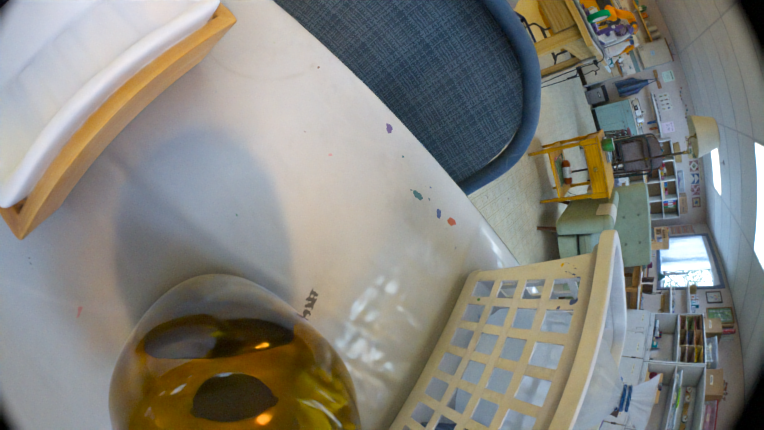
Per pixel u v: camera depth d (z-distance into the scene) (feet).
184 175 0.355
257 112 0.425
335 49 0.885
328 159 0.495
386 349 0.527
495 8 0.651
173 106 0.347
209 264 0.367
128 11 0.237
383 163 0.563
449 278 0.648
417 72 0.882
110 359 0.252
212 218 0.376
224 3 0.390
